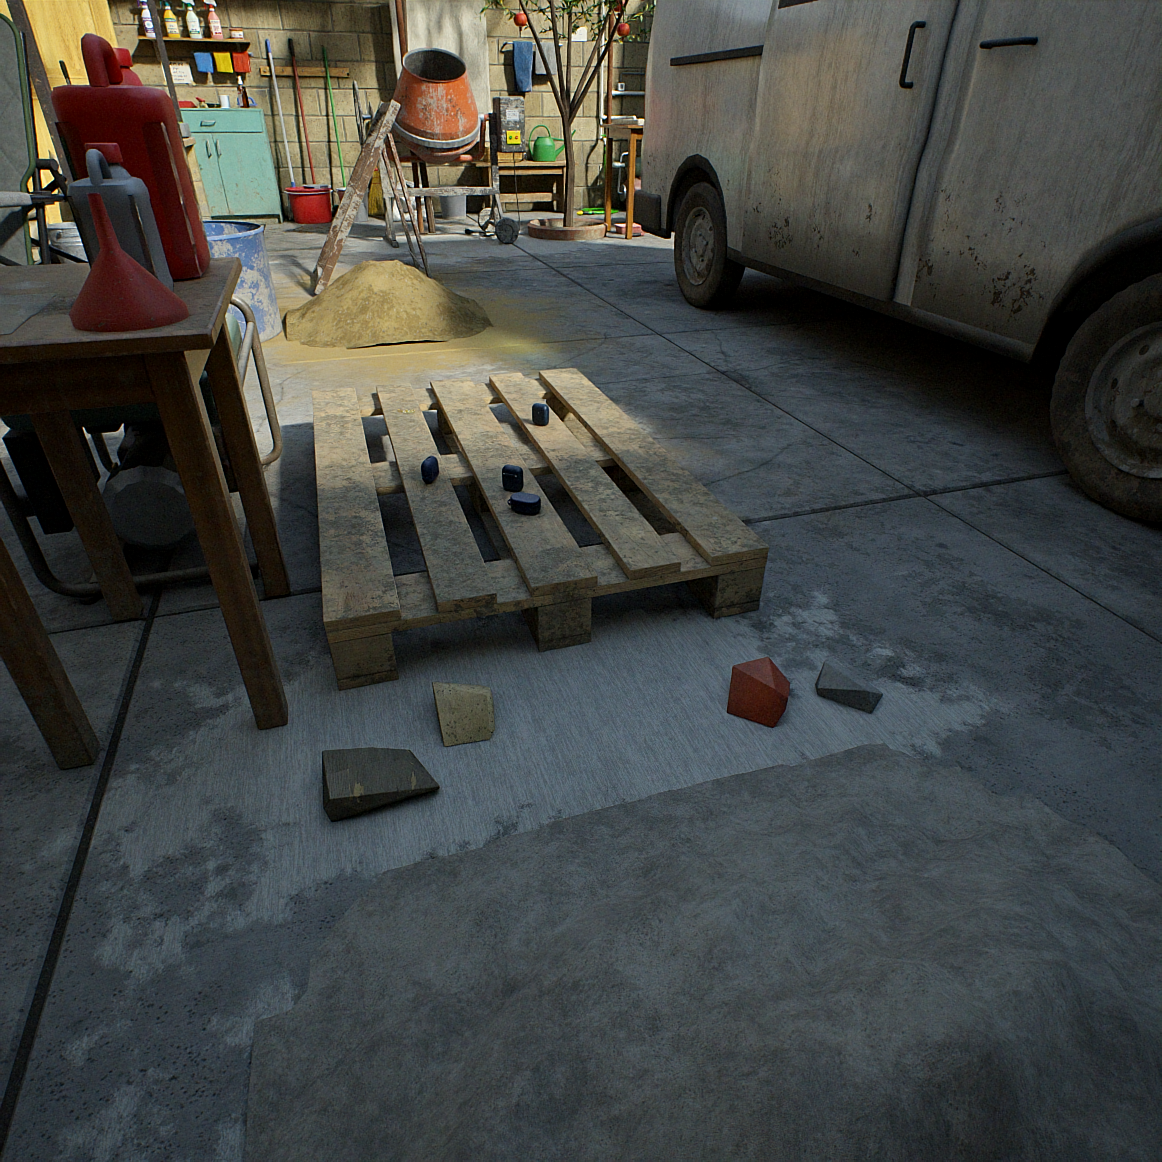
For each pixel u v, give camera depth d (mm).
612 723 1177
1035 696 1237
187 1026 783
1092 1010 547
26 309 888
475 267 4659
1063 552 1648
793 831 885
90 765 1095
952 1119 463
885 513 1803
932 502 1872
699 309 3689
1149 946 736
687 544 1420
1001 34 1858
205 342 819
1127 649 1347
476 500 1765
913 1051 490
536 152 6962
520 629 1390
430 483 1596
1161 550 1658
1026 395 2574
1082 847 949
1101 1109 482
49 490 1381
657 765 1101
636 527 1431
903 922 676
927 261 2203
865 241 2392
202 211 5029
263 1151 672
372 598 1217
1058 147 1767
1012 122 1871
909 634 1383
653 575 1320
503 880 897
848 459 2087
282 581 1465
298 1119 686
